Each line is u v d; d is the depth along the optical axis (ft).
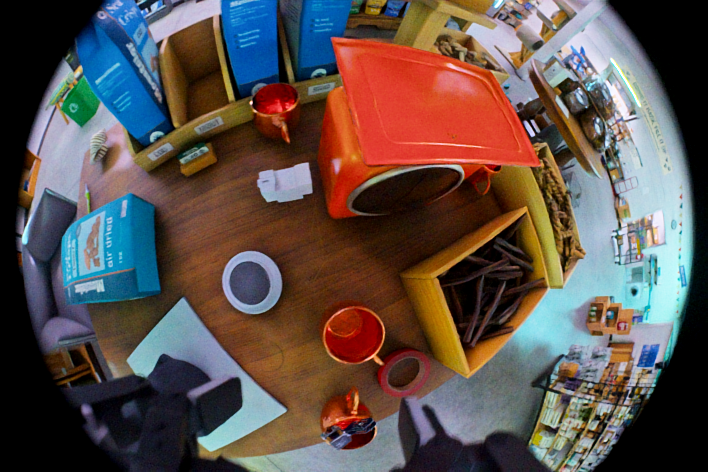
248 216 1.188
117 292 0.643
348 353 1.023
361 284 1.259
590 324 5.015
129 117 0.625
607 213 8.146
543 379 3.905
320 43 0.976
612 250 7.674
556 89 2.716
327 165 0.965
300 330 1.133
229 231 1.147
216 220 1.138
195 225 1.100
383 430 3.075
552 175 1.372
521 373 3.997
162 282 0.975
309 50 1.003
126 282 0.678
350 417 0.799
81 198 0.783
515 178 1.380
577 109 2.643
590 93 2.161
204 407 0.169
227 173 1.201
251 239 1.169
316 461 2.612
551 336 4.490
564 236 1.244
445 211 1.478
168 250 1.024
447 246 1.409
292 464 2.474
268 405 0.955
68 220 1.101
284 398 1.015
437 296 0.962
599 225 7.013
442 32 1.634
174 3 3.638
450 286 1.168
